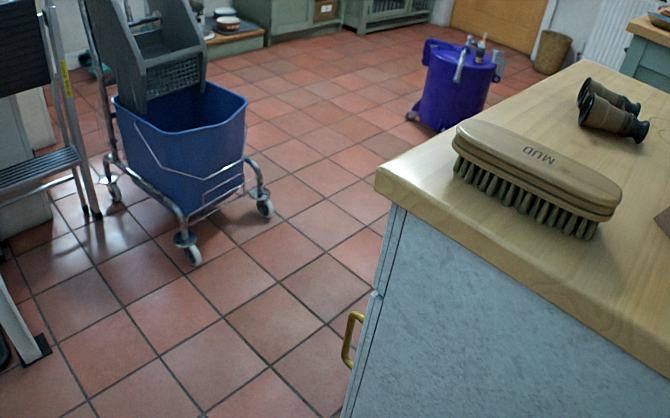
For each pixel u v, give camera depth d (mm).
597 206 320
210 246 1392
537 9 3230
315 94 2366
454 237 363
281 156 1845
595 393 325
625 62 1186
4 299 859
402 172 391
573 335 322
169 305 1194
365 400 590
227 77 2438
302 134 2008
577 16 2981
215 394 1006
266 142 1921
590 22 2933
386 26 3432
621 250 336
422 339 454
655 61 1128
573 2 2961
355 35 3286
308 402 1018
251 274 1319
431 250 398
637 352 279
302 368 1089
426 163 407
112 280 1236
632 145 498
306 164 1816
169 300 1207
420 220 394
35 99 1611
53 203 1470
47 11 1017
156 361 1053
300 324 1195
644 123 489
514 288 348
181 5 1235
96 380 987
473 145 366
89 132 1859
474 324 394
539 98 575
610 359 305
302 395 1030
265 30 2833
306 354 1122
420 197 373
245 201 1588
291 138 1969
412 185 378
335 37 3195
